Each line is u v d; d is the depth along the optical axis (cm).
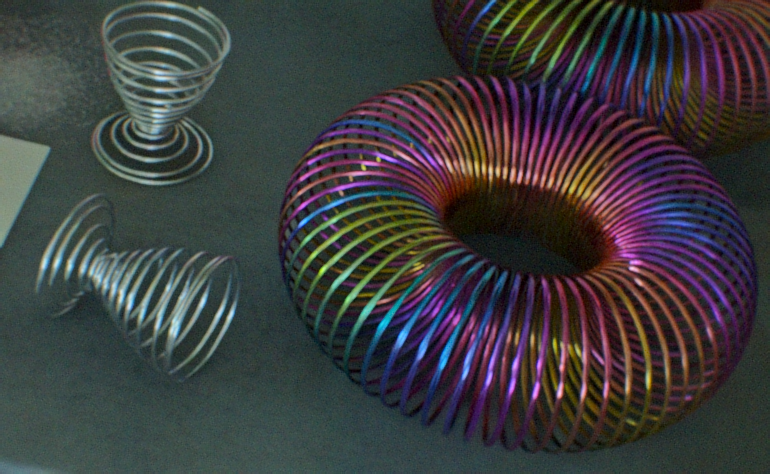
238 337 75.9
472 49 94.0
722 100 85.6
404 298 70.1
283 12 93.6
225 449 71.2
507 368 77.2
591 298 70.9
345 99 89.1
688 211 82.8
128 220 80.0
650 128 80.0
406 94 78.8
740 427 77.0
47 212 79.5
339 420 73.4
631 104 91.3
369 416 73.8
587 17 90.9
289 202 75.3
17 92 85.2
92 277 72.9
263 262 79.5
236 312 76.9
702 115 85.5
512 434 74.4
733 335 78.1
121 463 69.8
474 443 73.7
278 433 72.3
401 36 93.8
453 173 77.3
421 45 93.5
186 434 71.4
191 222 80.6
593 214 78.0
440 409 74.5
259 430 72.2
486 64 93.0
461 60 93.2
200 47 82.6
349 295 71.0
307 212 80.1
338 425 73.2
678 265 84.1
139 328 70.8
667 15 88.0
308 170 79.9
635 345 79.2
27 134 83.1
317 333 72.8
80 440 70.3
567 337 69.6
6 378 72.0
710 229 75.3
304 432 72.6
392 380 75.5
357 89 89.8
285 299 78.0
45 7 90.5
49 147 82.5
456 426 74.2
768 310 82.8
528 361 77.7
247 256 79.6
